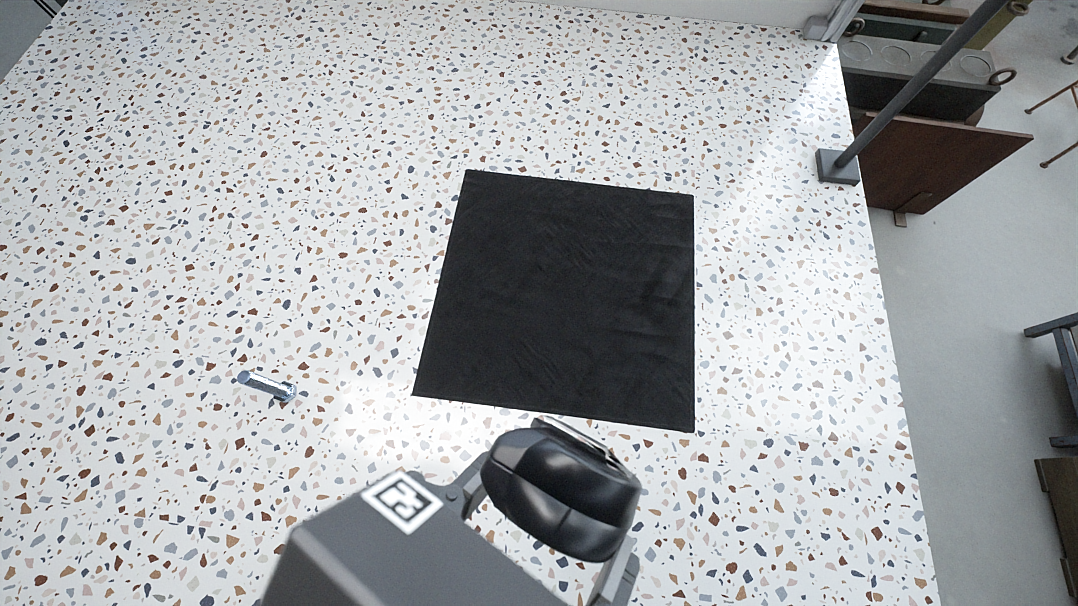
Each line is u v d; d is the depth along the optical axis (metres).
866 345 0.583
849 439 0.536
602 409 0.546
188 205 0.654
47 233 0.633
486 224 0.646
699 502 0.507
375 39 0.794
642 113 0.734
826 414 0.547
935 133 1.344
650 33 0.809
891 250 1.621
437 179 0.678
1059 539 1.261
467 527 0.099
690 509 0.504
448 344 0.575
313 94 0.742
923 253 1.618
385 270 0.617
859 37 1.487
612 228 0.646
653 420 0.541
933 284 1.569
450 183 0.675
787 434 0.538
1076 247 1.635
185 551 0.482
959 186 1.516
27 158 0.684
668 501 0.507
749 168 0.693
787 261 0.630
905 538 0.496
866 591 0.475
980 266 1.600
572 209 0.658
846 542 0.493
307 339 0.577
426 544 0.089
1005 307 1.538
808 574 0.481
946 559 1.239
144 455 0.520
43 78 0.749
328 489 0.508
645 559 0.485
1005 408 1.403
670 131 0.720
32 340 0.572
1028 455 1.349
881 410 0.550
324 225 0.644
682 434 0.536
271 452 0.523
